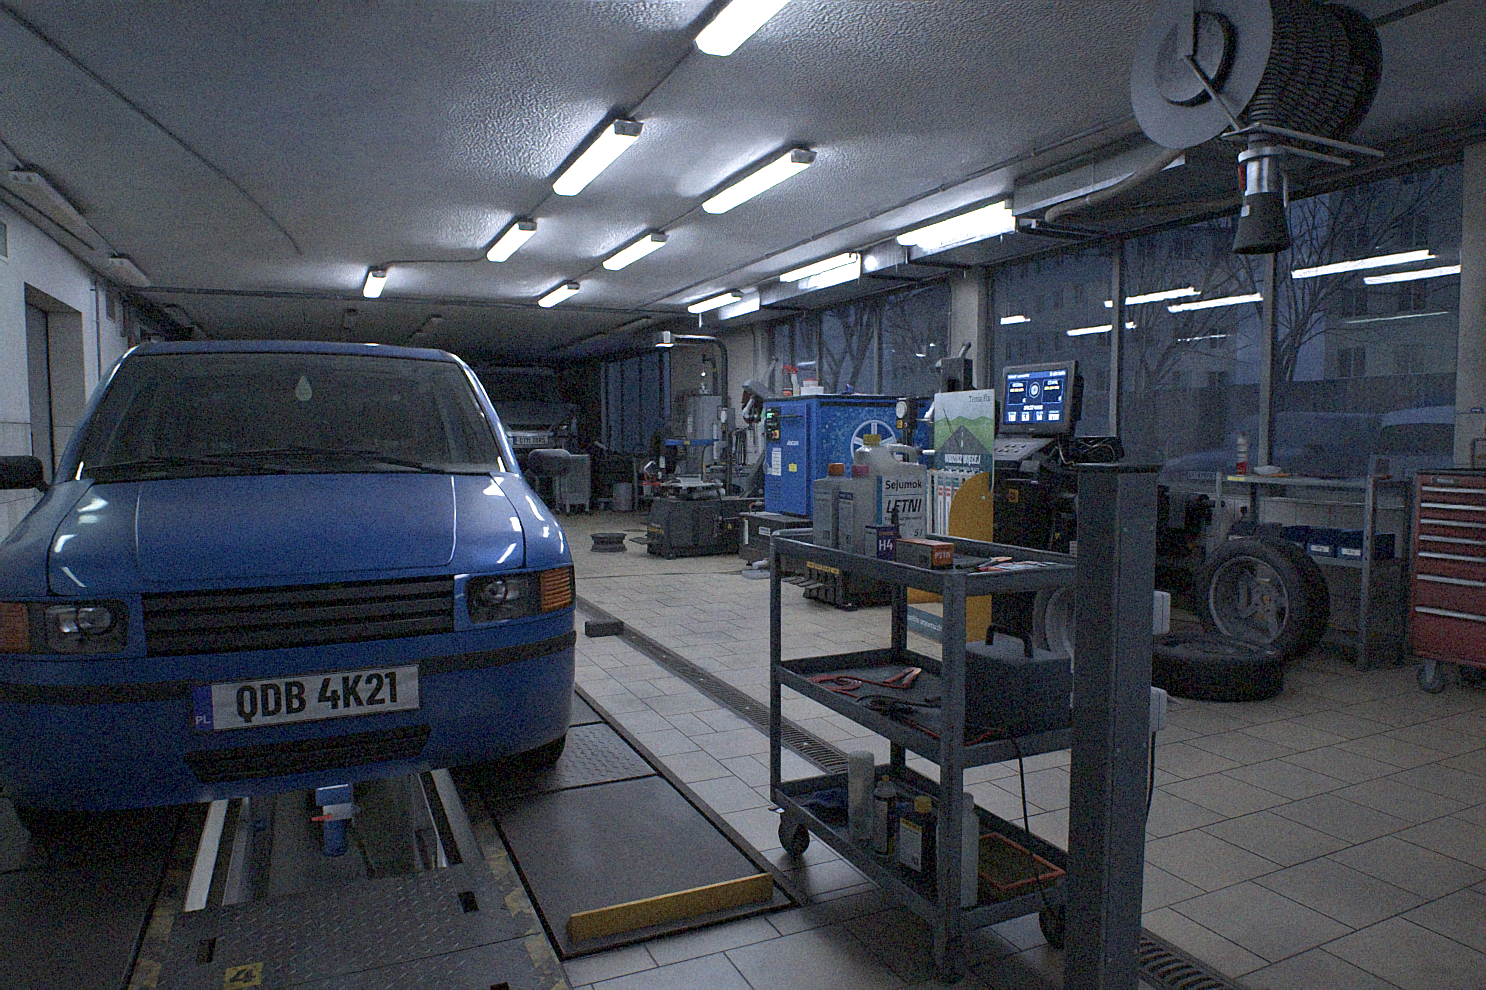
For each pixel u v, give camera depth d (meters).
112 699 2.164
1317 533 4.675
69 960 1.952
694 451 12.468
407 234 6.941
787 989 1.897
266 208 6.082
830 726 3.635
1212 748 3.337
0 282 5.651
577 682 4.294
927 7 3.262
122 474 2.918
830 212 6.339
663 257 7.938
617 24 3.396
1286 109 2.914
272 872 5.387
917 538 2.251
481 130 4.578
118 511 2.533
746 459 11.979
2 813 2.726
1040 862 2.061
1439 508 3.893
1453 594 3.852
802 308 9.680
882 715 2.132
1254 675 3.879
